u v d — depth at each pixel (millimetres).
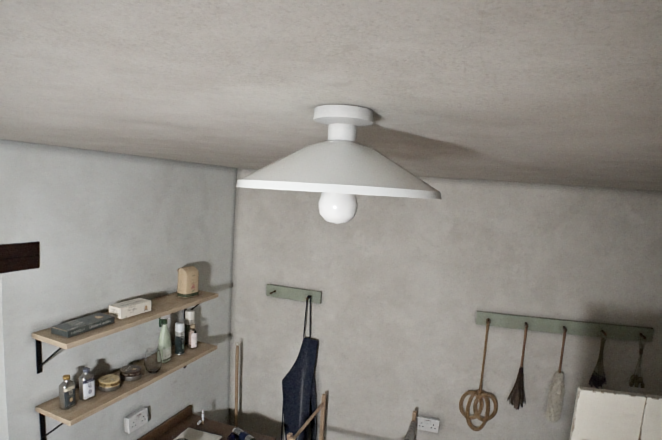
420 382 2712
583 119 586
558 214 2451
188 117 814
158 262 2360
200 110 730
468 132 801
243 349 3102
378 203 2782
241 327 3103
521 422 2520
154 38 362
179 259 2537
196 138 1192
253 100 627
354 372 2847
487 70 406
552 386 2393
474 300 2606
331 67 436
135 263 2188
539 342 2489
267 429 3058
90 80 522
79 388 1734
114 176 2015
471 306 2612
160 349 2227
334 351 2887
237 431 2442
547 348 2474
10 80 521
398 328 2753
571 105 511
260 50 391
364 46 366
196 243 2690
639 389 2308
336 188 517
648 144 741
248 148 1433
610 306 2362
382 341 2786
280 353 3011
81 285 1857
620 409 984
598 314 2384
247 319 3086
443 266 2662
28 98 648
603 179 1746
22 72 480
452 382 2650
